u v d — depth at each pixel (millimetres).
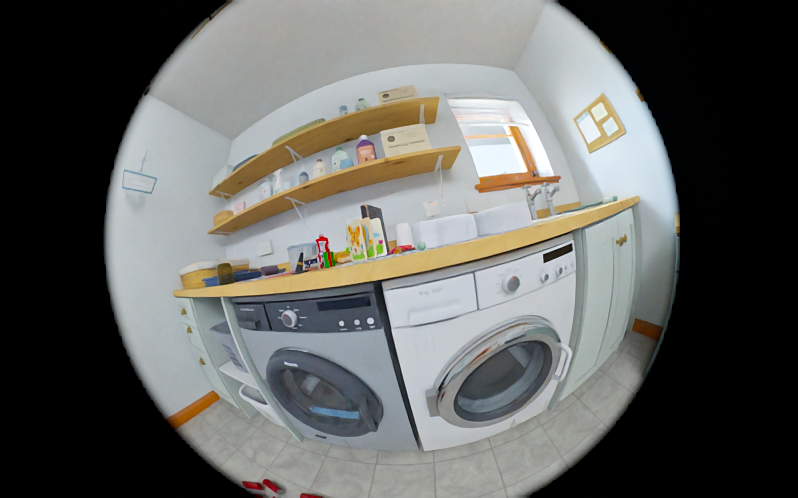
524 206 367
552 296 344
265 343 435
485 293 363
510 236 322
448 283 373
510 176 1085
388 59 907
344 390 356
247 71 549
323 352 412
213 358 451
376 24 546
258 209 858
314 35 522
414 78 985
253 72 592
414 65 989
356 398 352
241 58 403
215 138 917
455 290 371
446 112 956
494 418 305
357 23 512
